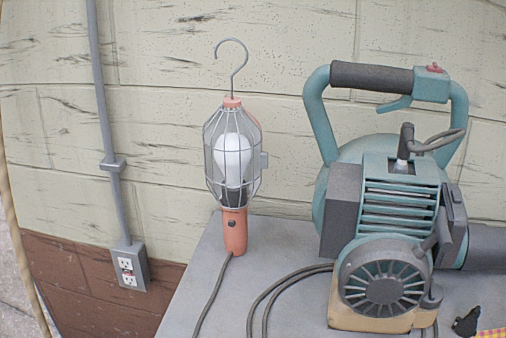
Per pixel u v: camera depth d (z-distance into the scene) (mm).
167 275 1005
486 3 561
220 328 616
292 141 762
